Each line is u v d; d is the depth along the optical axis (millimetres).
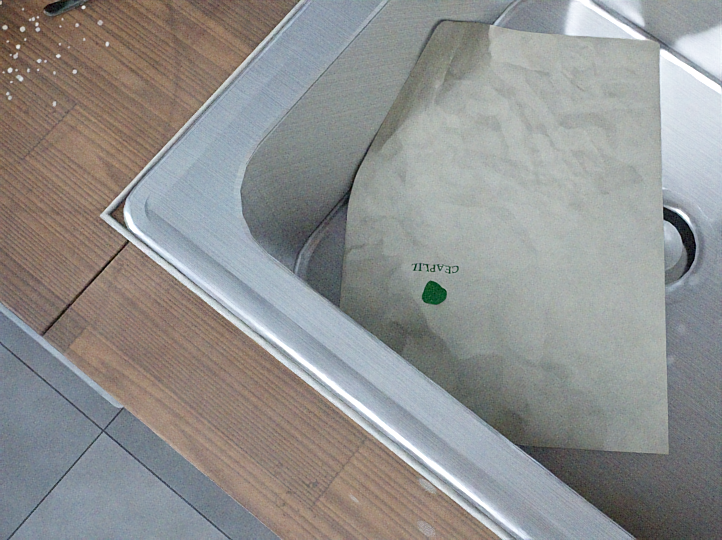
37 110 681
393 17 724
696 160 853
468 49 861
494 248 826
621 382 793
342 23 697
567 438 780
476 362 798
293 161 727
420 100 843
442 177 846
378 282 819
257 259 647
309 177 764
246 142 671
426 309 811
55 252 651
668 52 881
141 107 681
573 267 821
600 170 847
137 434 1517
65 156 671
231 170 665
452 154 852
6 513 1483
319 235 833
